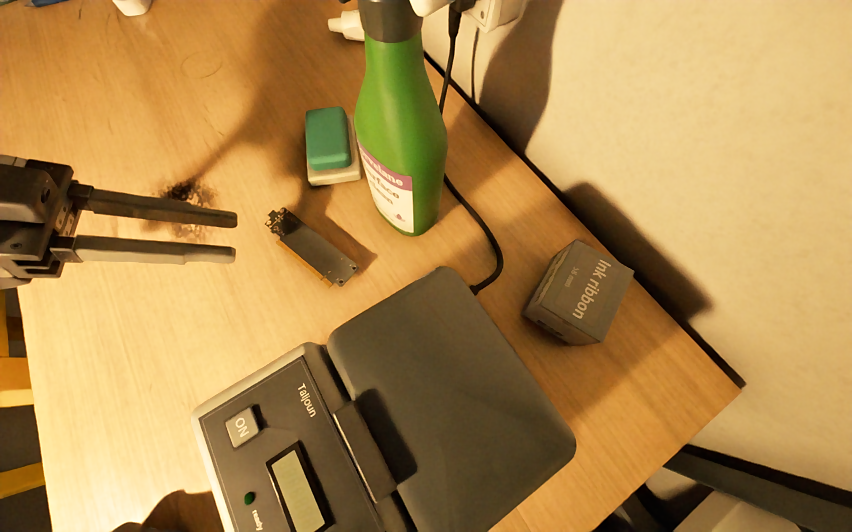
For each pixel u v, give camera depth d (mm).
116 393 266
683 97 204
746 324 247
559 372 272
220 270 309
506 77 333
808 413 241
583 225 328
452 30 291
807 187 176
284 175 353
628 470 244
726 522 279
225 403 166
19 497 970
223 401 168
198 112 390
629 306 294
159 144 370
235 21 459
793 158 174
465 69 387
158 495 238
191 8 472
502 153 364
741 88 178
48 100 398
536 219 330
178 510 234
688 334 302
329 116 337
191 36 446
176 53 432
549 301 244
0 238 176
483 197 341
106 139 373
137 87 407
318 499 149
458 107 393
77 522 232
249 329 286
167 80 412
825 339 206
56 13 467
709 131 202
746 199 204
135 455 248
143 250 221
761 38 161
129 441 252
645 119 232
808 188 175
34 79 413
